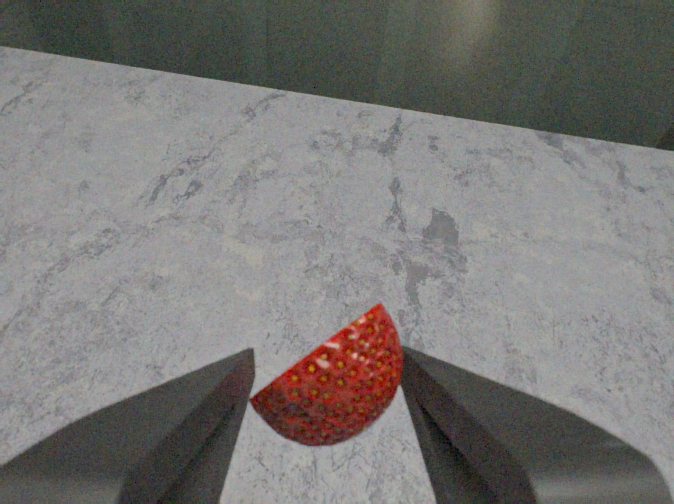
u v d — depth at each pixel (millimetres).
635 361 366
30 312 348
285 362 340
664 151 546
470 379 108
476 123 549
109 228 404
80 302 357
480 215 453
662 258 438
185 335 347
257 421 312
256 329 355
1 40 963
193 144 483
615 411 338
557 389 345
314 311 370
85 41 1069
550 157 521
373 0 920
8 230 394
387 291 388
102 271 376
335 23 964
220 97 539
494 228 444
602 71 963
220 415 110
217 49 1041
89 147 467
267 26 987
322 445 122
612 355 368
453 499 103
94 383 319
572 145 538
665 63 935
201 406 97
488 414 88
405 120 541
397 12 931
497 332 372
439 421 107
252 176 460
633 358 367
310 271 394
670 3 856
